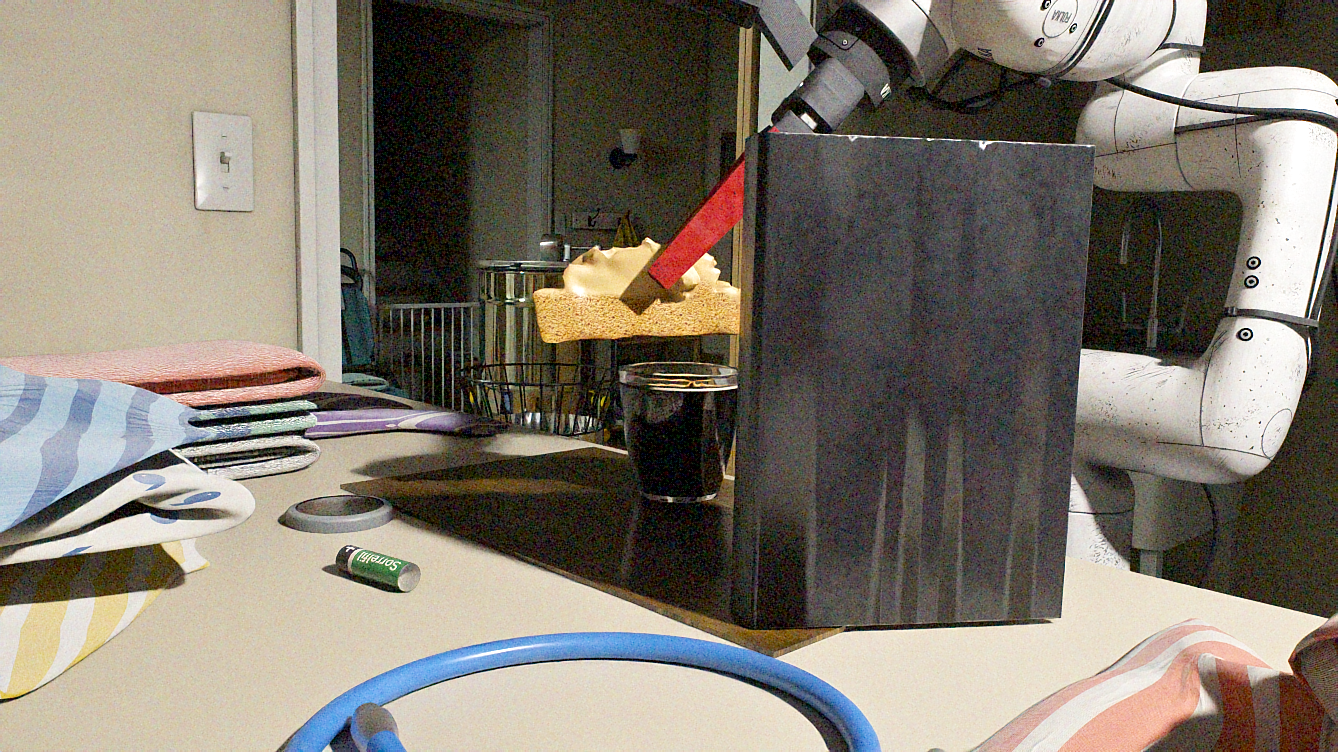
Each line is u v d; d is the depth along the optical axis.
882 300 0.455
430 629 0.467
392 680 0.390
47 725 0.368
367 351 4.624
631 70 5.904
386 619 0.477
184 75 1.227
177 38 1.217
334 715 0.360
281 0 1.295
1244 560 2.456
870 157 0.447
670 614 0.487
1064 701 0.332
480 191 6.001
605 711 0.389
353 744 0.359
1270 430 0.647
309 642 0.448
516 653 0.425
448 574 0.543
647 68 5.984
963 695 0.411
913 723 0.385
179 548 0.569
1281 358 0.642
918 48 0.589
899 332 0.458
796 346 0.452
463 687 0.407
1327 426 2.314
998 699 0.408
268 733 0.366
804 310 0.451
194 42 1.230
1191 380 0.664
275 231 1.320
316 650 0.440
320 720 0.353
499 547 0.586
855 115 2.106
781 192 0.443
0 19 1.096
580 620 0.482
